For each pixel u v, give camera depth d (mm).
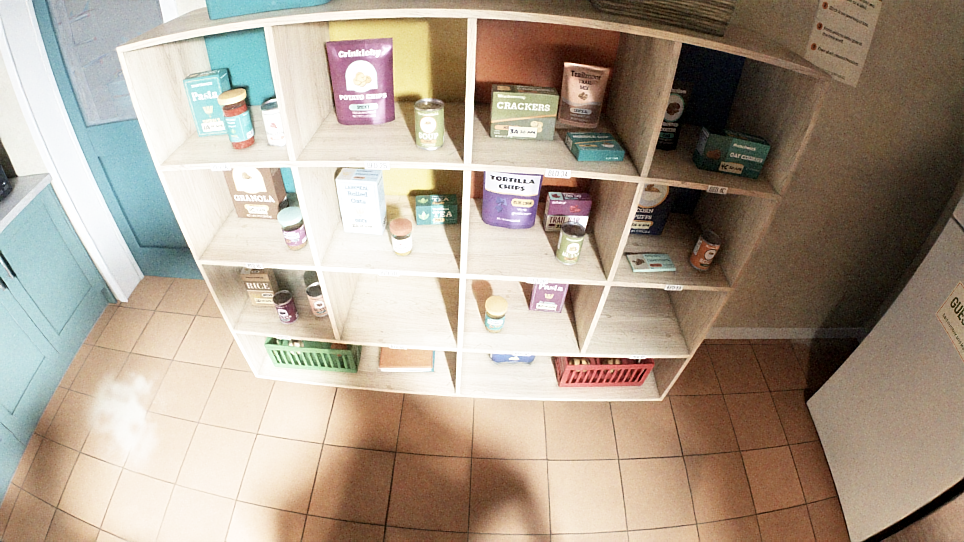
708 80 1159
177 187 1161
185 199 1209
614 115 1198
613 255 1202
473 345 1530
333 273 1427
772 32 1025
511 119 1088
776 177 992
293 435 1671
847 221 1455
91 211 1856
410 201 1538
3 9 1017
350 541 1370
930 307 959
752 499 1399
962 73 845
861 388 1293
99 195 1894
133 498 1386
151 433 1614
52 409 1622
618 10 825
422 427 1718
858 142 1203
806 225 1504
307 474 1551
